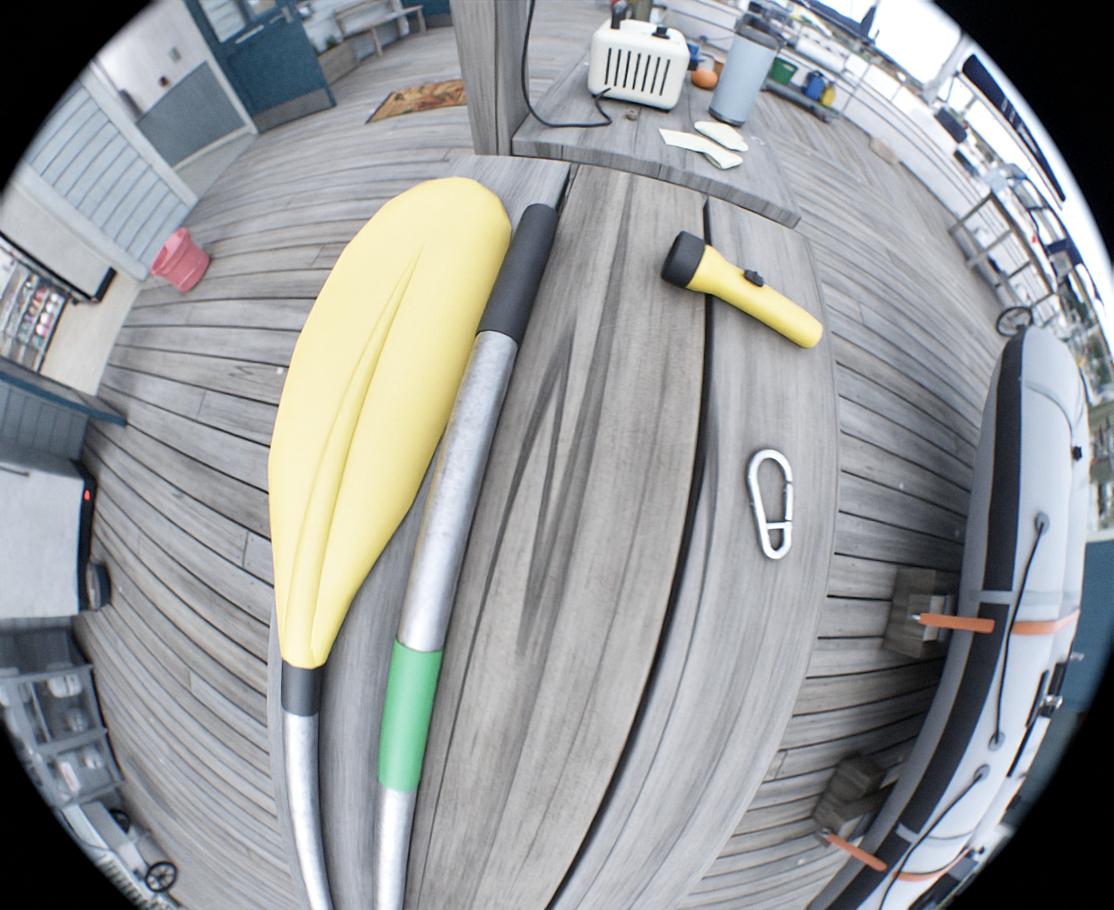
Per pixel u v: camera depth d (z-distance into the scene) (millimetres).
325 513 202
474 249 259
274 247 1109
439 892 156
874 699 728
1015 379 350
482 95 295
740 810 178
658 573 225
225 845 509
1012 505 327
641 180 301
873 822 337
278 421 214
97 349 1096
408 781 168
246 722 732
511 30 212
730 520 232
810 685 767
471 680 211
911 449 915
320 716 201
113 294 1210
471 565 227
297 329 1011
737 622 217
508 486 237
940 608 526
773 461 240
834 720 728
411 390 232
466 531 213
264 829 600
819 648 792
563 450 242
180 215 1236
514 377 253
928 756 301
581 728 203
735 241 284
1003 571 314
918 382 978
